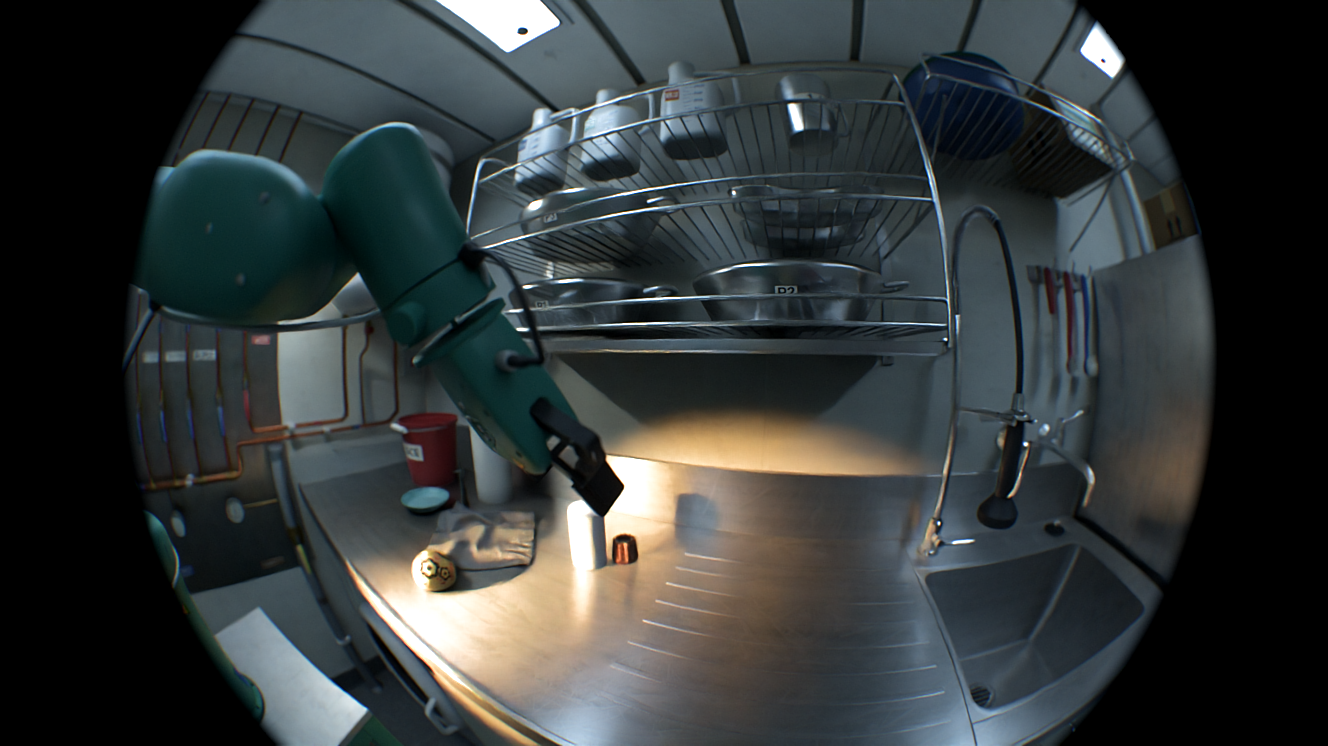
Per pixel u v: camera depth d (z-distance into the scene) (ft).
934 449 1.871
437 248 0.486
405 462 3.265
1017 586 1.124
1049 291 1.334
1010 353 1.624
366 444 2.835
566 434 0.593
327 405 2.375
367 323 2.644
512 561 1.788
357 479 2.470
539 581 1.653
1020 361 0.953
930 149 1.749
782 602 1.492
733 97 2.277
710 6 1.528
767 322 1.331
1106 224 0.968
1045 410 1.479
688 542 2.224
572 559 1.938
